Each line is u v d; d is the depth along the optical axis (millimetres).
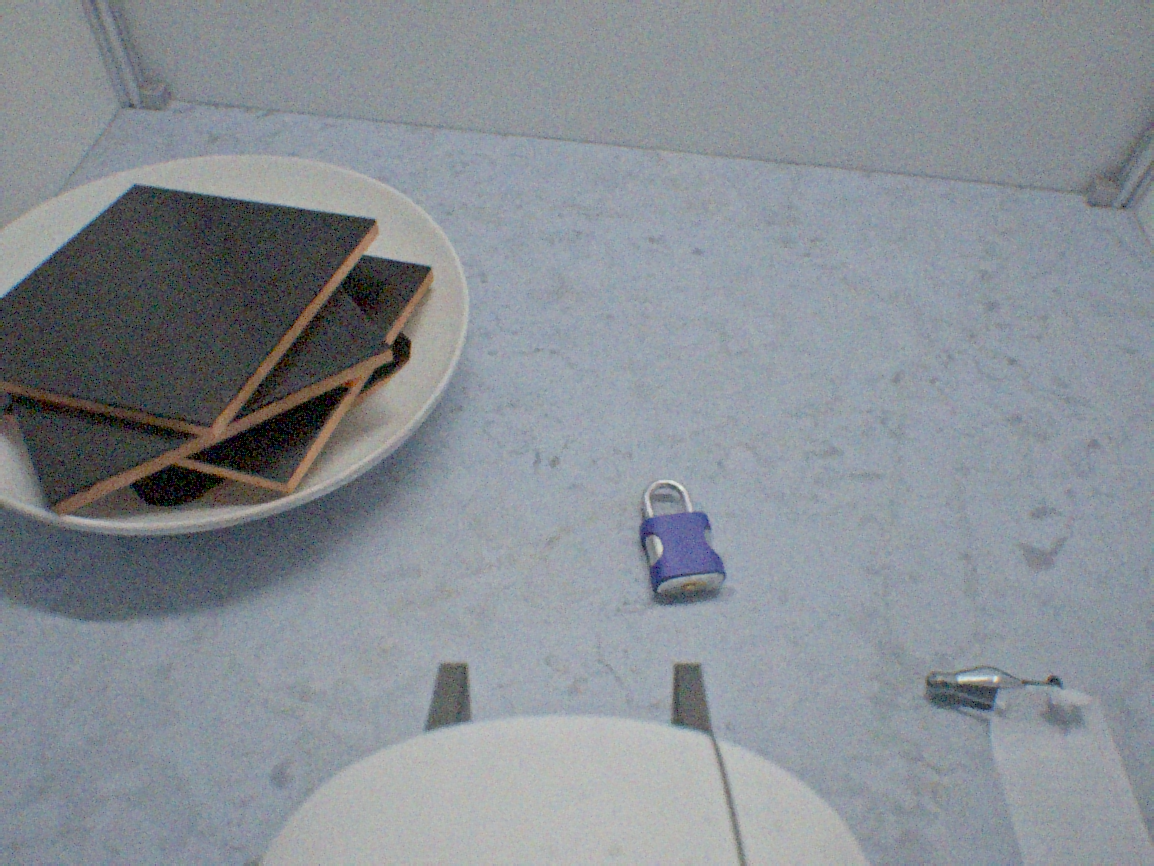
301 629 516
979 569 567
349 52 783
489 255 726
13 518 550
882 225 780
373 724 484
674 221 767
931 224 785
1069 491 610
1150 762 496
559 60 771
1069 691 497
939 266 750
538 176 795
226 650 505
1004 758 492
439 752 99
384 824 90
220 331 534
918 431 636
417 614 526
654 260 734
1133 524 596
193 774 463
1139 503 607
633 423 625
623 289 710
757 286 722
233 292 559
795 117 794
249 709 485
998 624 544
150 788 457
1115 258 770
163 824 447
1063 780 486
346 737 479
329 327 549
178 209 629
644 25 741
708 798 92
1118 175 811
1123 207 817
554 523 570
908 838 463
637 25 741
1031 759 492
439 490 581
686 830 87
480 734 100
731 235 760
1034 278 748
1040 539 584
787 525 580
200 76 813
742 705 503
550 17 743
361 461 512
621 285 713
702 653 521
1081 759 494
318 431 523
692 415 633
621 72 775
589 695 501
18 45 675
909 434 634
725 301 708
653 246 745
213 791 458
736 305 706
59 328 545
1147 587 566
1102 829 471
